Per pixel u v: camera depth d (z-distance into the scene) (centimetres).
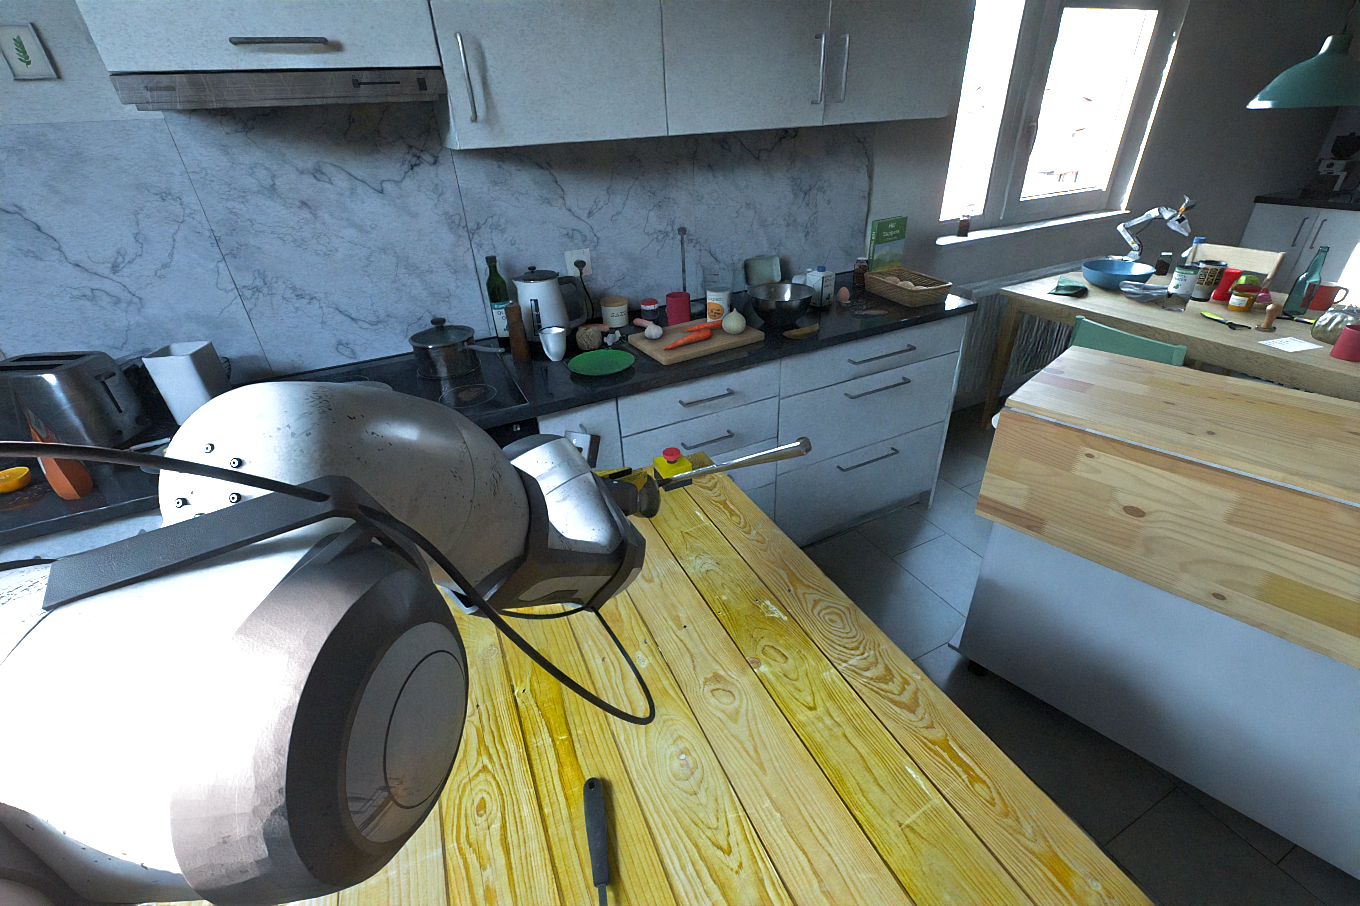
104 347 151.6
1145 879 130.1
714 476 135.4
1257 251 277.4
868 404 205.4
